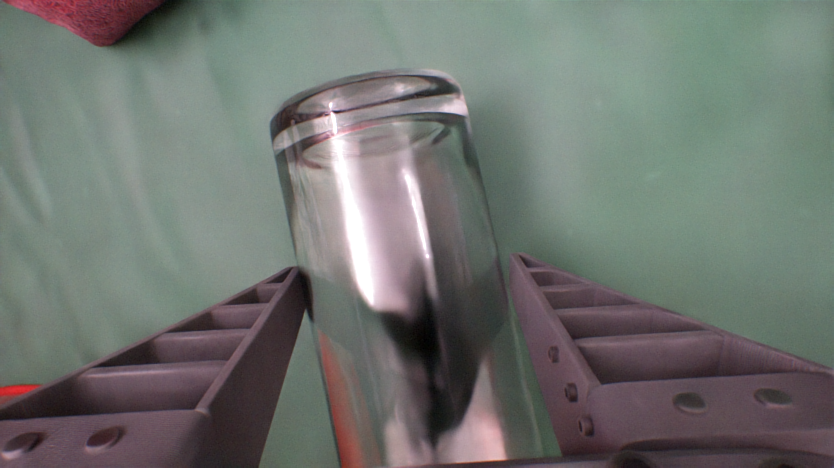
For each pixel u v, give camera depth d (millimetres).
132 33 205
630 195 164
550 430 173
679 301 162
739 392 78
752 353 91
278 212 193
